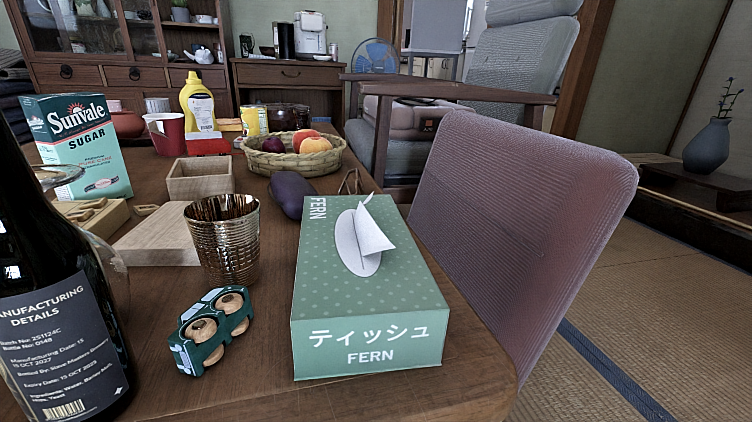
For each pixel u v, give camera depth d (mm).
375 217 406
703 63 2159
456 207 683
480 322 335
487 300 559
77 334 194
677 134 2345
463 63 3954
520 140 551
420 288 281
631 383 792
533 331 495
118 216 478
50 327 183
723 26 2062
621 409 730
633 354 875
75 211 438
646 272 1241
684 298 1105
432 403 252
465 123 707
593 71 1962
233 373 268
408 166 1005
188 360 254
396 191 996
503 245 544
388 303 262
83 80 1790
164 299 345
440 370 280
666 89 2178
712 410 737
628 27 1920
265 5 2239
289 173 609
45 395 195
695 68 2168
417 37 3511
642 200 1643
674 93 2209
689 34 2048
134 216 516
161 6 2076
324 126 1288
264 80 1997
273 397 251
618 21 1888
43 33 1817
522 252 505
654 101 2193
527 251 496
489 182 599
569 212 445
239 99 2002
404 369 279
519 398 744
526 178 519
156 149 816
